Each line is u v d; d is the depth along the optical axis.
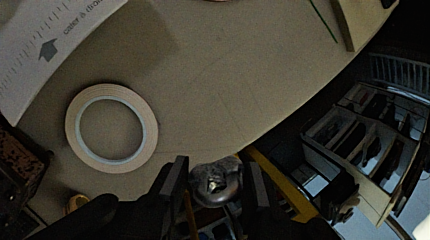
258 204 0.060
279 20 0.152
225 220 1.096
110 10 0.098
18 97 0.112
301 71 0.173
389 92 0.634
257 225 0.055
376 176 0.512
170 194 0.071
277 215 0.051
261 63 0.169
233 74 0.173
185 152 0.201
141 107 0.175
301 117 1.178
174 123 0.188
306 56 0.166
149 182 0.214
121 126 0.187
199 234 1.120
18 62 0.103
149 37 0.157
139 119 0.185
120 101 0.172
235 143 0.201
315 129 1.137
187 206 1.042
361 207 0.610
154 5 0.146
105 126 0.186
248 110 0.187
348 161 0.743
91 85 0.170
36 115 0.177
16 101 0.113
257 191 0.067
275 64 0.170
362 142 0.705
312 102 1.138
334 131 1.091
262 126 0.195
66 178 0.208
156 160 0.203
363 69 1.033
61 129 0.184
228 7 0.148
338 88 1.102
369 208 0.520
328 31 0.153
